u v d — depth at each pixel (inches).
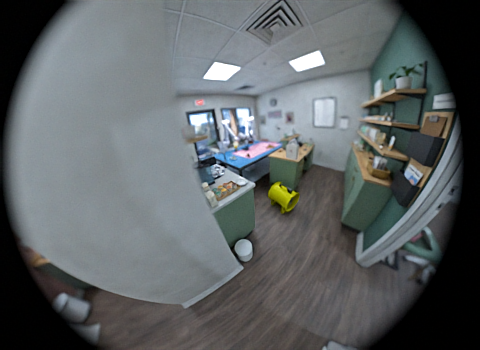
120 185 7.23
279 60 46.62
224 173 49.17
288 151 62.84
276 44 31.80
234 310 16.58
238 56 42.45
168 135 9.59
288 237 40.55
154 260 10.37
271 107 126.61
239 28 22.68
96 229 5.32
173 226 11.85
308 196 62.19
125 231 7.70
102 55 3.07
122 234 7.44
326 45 24.73
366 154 36.70
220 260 21.13
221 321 13.23
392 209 11.67
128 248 7.85
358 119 48.52
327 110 71.98
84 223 4.41
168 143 9.79
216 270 21.62
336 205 46.29
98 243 5.26
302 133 105.12
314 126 89.42
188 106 92.61
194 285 17.67
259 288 22.86
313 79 69.41
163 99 8.27
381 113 24.65
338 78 50.92
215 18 17.22
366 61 22.57
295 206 57.91
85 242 4.13
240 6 13.36
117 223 7.08
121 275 6.66
